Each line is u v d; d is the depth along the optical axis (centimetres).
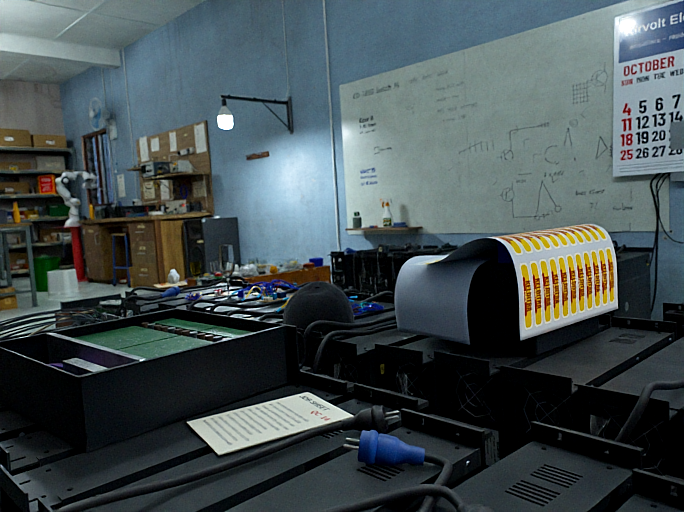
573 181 356.5
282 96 556.1
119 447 85.7
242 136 611.9
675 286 322.1
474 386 118.5
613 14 330.9
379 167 472.5
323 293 156.7
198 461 79.0
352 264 406.2
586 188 351.2
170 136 722.4
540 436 78.5
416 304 133.6
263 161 589.3
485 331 126.3
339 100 499.7
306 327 151.4
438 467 72.1
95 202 956.1
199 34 652.4
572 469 70.6
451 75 413.1
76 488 73.6
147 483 68.6
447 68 415.0
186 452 81.4
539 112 368.0
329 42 501.5
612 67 333.8
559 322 119.3
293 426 88.0
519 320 110.3
